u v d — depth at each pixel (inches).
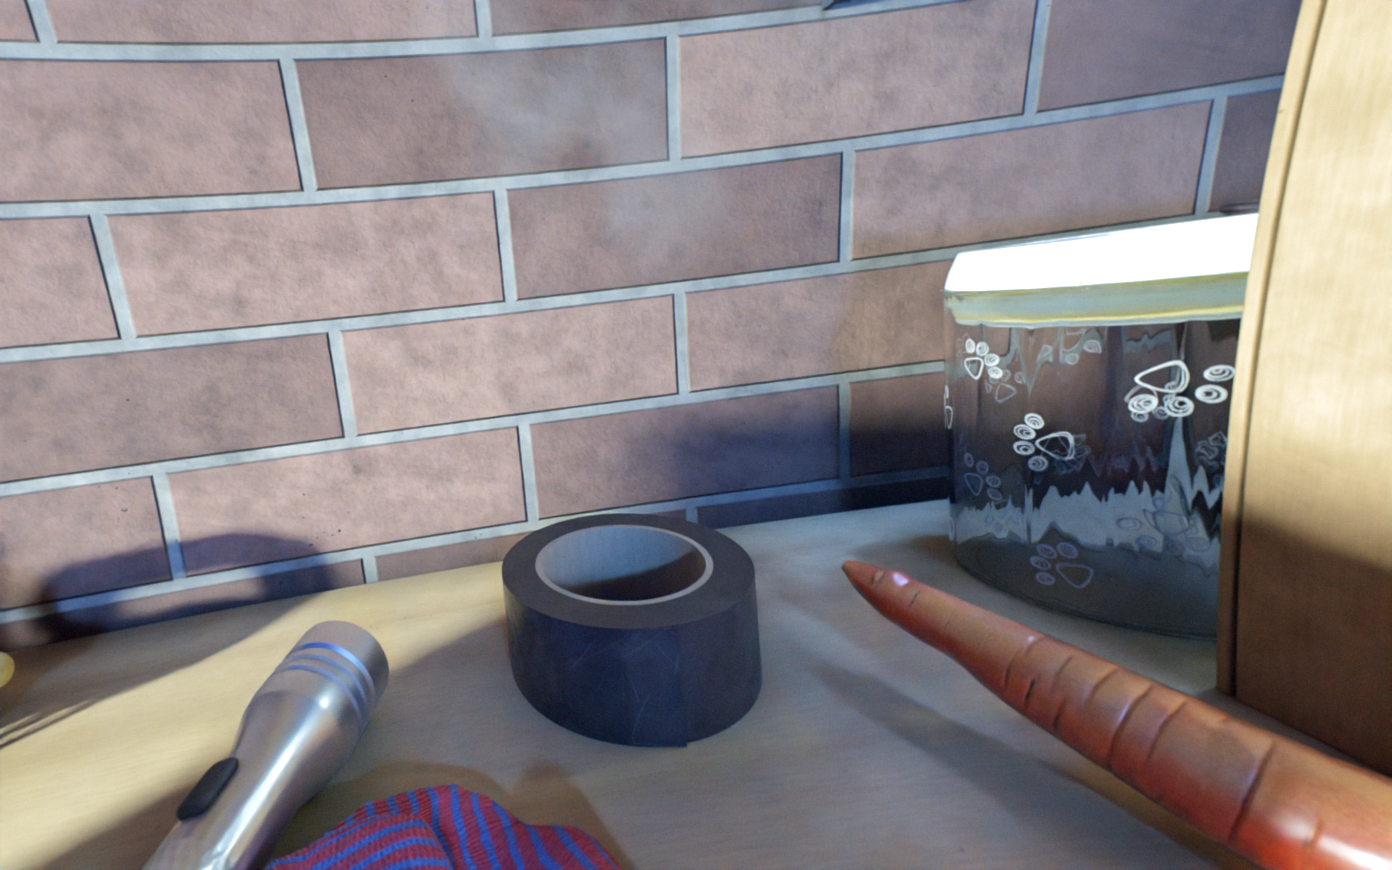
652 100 14.62
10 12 12.75
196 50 13.21
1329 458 8.48
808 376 16.32
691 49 14.56
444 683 11.18
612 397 15.68
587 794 8.57
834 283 15.99
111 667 13.24
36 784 10.27
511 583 10.67
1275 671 9.32
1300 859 6.56
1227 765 6.93
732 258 15.51
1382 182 7.89
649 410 15.88
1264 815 6.69
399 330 14.66
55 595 14.60
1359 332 8.13
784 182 15.38
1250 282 8.93
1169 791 7.20
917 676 10.40
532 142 14.39
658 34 14.41
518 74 14.12
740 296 15.71
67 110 13.09
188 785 9.68
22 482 14.11
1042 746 8.99
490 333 14.98
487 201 14.46
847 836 7.79
